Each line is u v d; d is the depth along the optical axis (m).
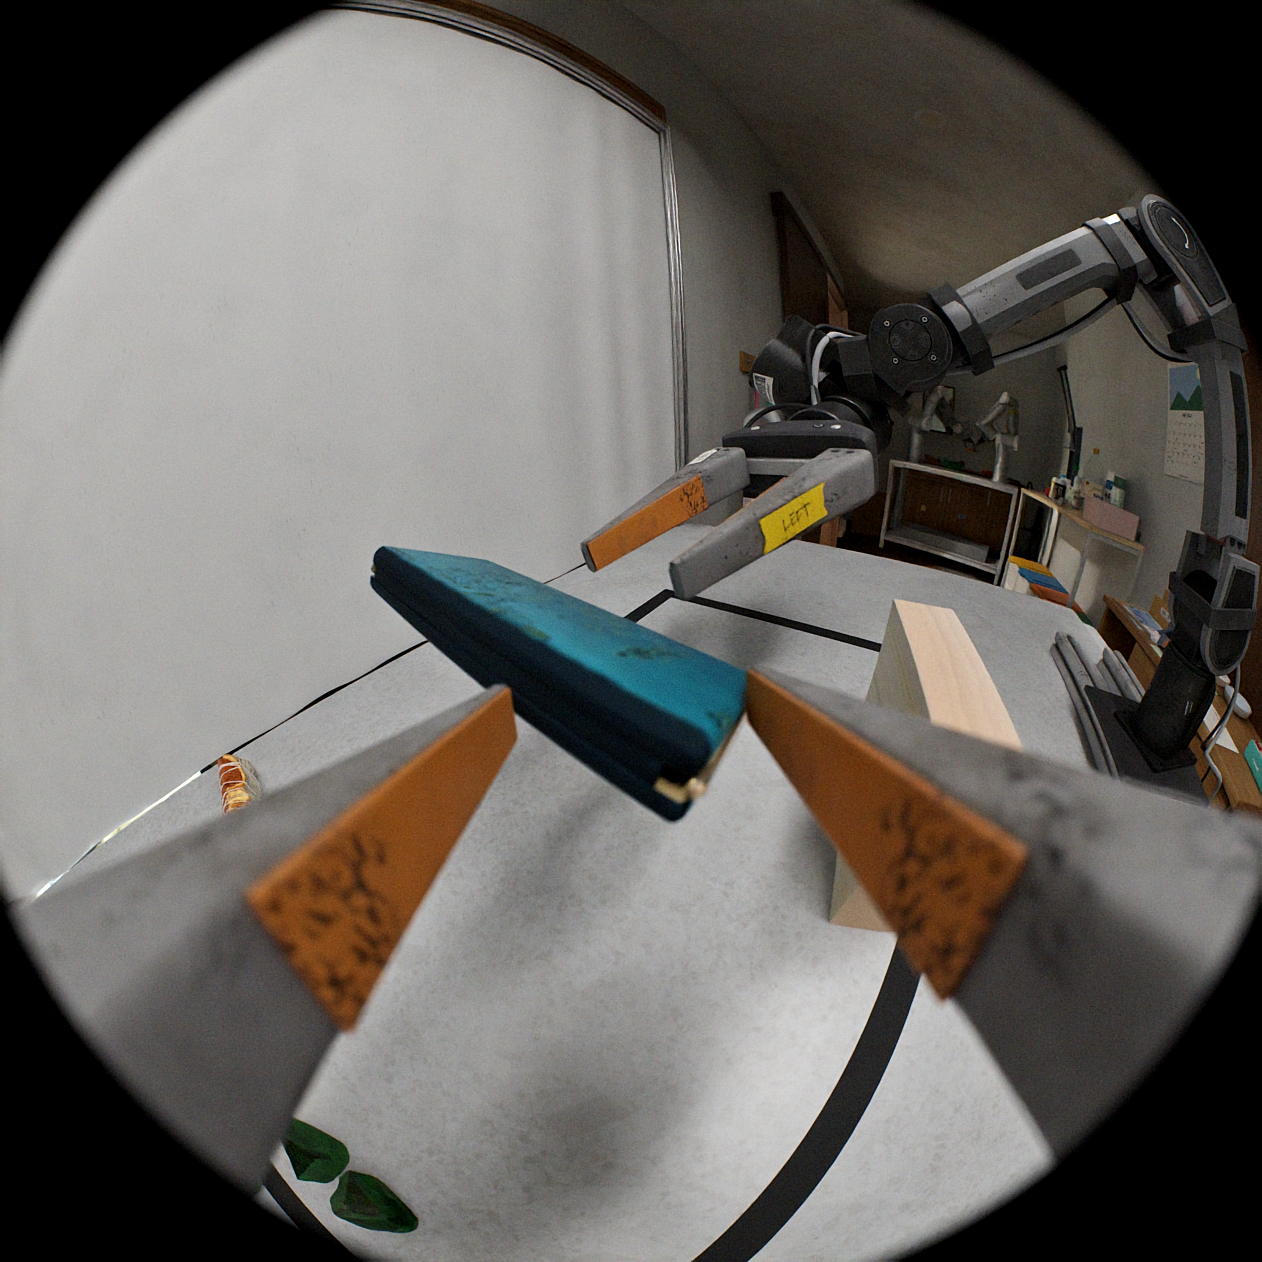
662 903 0.182
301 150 0.105
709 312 0.818
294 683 0.317
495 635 0.101
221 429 0.201
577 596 0.531
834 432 0.185
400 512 0.378
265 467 0.249
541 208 0.355
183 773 0.213
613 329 0.544
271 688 0.293
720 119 0.578
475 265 0.336
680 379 0.700
